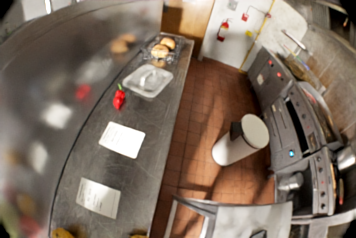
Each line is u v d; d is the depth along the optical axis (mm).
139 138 327
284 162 968
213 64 2423
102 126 327
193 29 1890
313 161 595
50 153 183
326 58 688
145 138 331
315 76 933
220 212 230
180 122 1469
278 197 899
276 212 224
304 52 1176
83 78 265
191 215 919
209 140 1395
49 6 110
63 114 221
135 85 438
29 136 118
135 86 435
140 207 231
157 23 670
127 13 324
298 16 843
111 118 347
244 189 1108
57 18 98
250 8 1216
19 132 91
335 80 597
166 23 1861
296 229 543
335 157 453
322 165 470
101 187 236
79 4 125
